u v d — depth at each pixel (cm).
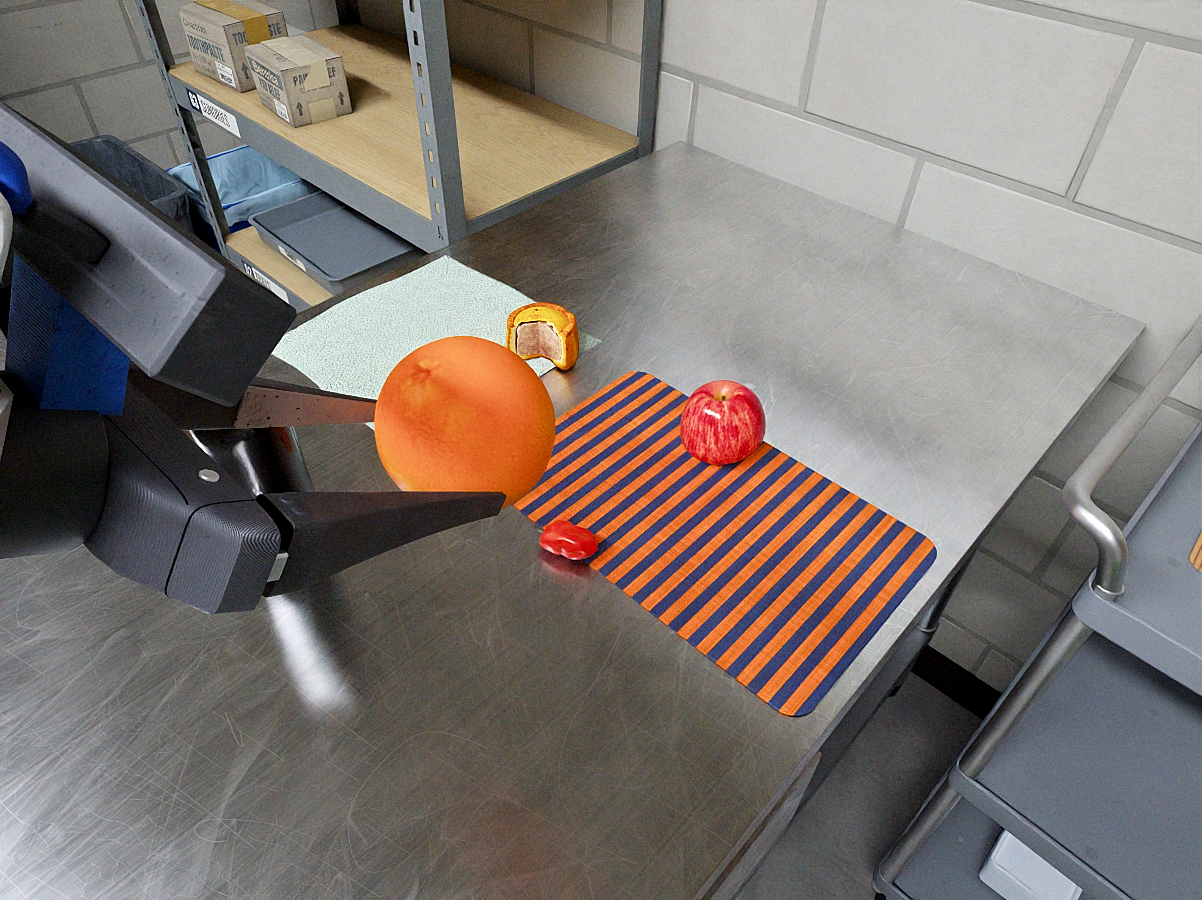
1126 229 99.0
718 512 76.1
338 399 37.2
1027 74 97.9
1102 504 119.2
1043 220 105.0
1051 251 106.3
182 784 56.6
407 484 36.5
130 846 53.6
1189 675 68.5
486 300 101.0
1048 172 101.7
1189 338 89.1
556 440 82.7
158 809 55.3
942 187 112.1
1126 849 92.6
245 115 145.9
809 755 61.2
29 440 21.1
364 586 69.2
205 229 207.0
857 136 117.1
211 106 153.4
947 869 124.4
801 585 70.2
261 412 34.2
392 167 131.9
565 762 58.4
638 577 70.3
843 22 110.2
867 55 110.1
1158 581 75.4
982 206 109.6
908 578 71.0
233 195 222.3
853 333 97.9
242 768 57.5
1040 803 96.1
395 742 59.2
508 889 52.2
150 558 22.7
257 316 19.3
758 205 121.2
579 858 53.7
